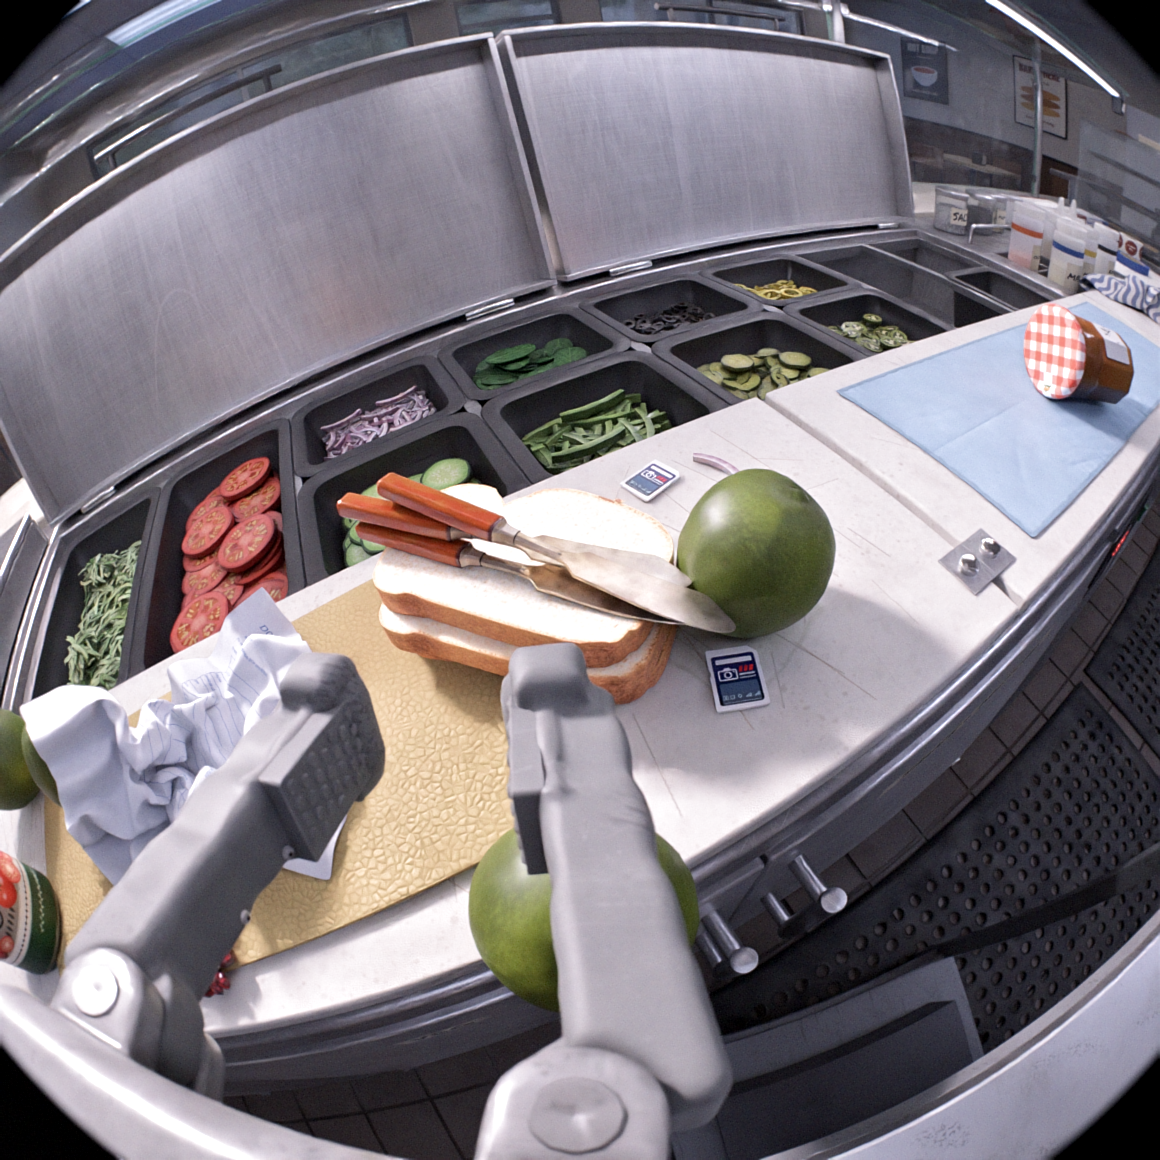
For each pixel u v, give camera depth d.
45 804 0.224
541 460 0.490
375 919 0.193
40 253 0.353
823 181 0.737
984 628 0.243
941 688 0.238
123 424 0.517
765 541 0.215
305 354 0.592
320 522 0.443
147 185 0.392
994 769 0.985
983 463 0.323
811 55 0.600
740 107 0.624
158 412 0.535
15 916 0.136
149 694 0.286
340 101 0.447
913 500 0.312
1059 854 0.793
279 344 0.571
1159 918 0.131
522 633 0.230
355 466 0.472
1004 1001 0.625
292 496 0.454
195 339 0.518
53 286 0.385
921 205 0.900
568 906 0.066
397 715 0.256
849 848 0.760
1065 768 0.927
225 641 0.290
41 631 0.393
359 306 0.592
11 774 0.200
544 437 0.521
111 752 0.202
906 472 0.329
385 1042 0.295
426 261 0.598
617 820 0.081
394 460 0.487
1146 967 0.105
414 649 0.256
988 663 0.251
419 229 0.574
